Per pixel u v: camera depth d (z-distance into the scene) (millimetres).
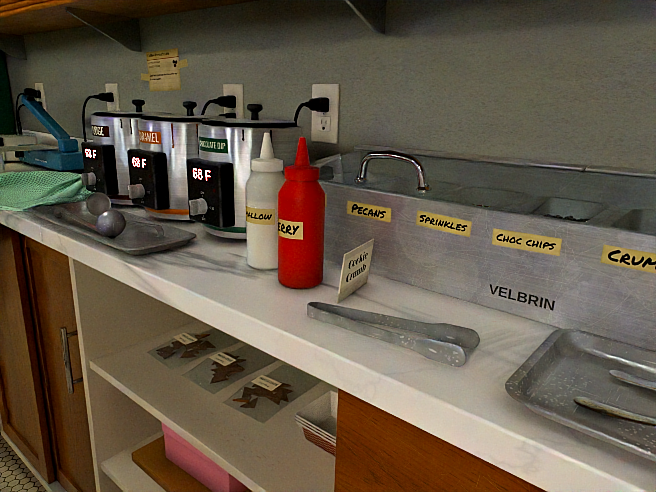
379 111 903
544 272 535
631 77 646
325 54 957
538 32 706
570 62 688
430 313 564
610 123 671
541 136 731
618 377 431
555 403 396
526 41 719
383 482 491
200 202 786
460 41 781
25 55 1846
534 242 535
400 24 842
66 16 1347
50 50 1717
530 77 725
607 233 488
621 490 319
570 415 357
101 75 1527
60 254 1031
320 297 601
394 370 440
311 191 593
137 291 1055
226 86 1155
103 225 782
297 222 596
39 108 1585
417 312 566
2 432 1555
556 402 398
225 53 1142
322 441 744
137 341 1080
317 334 504
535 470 355
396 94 873
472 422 381
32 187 1232
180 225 923
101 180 1014
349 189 686
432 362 456
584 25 668
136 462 1069
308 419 789
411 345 467
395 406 428
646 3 621
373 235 675
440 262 615
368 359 458
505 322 547
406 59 848
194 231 884
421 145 861
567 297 524
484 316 561
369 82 905
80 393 1136
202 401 876
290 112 1047
